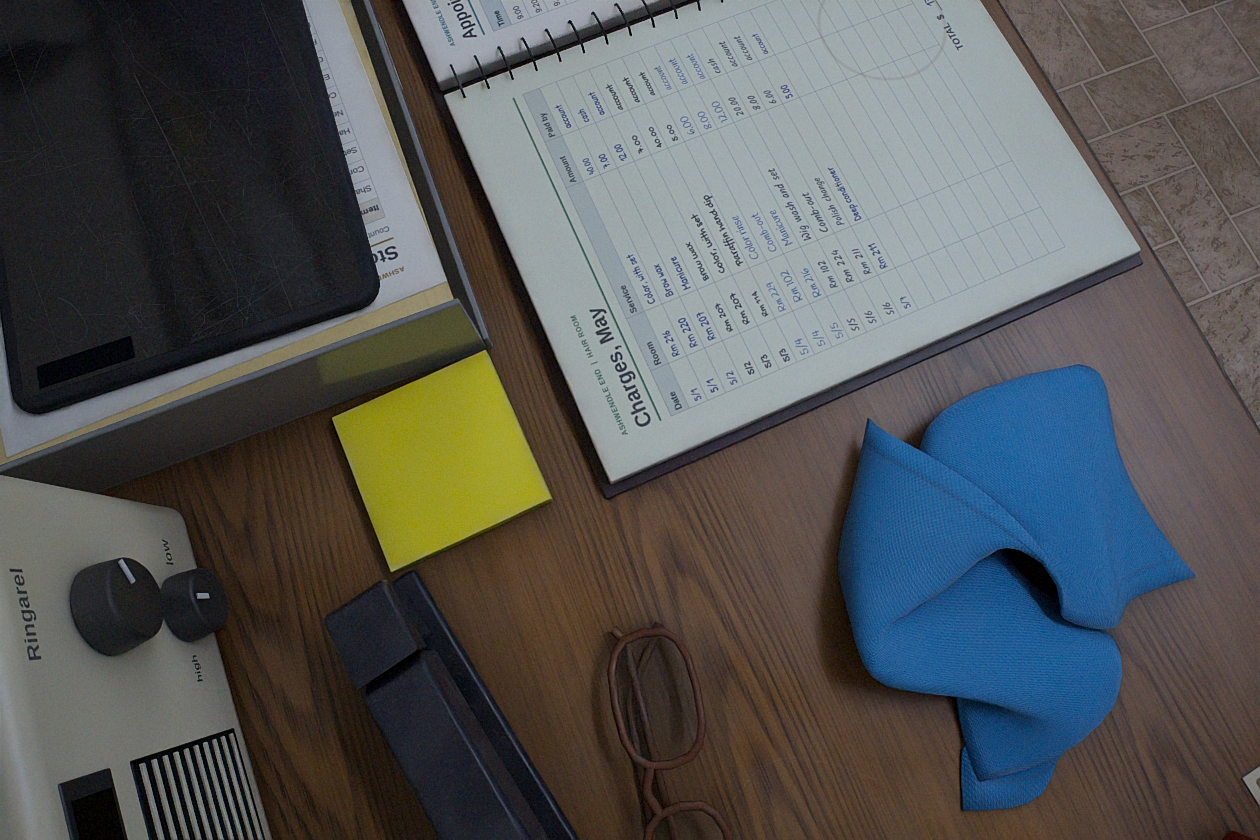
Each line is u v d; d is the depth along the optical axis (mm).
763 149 377
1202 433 355
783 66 389
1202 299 1170
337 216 362
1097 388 352
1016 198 371
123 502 300
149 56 384
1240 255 1188
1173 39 1283
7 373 353
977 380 361
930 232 367
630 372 350
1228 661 331
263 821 306
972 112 383
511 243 366
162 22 389
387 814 317
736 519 346
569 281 361
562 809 318
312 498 348
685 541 344
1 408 349
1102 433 345
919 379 361
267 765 321
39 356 346
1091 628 322
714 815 301
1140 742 323
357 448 344
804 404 356
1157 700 327
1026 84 387
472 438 345
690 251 365
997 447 328
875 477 332
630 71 388
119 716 250
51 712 222
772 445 354
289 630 335
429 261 365
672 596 338
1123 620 335
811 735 324
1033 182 373
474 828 272
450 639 328
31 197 365
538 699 328
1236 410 358
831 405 358
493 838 271
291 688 329
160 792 253
